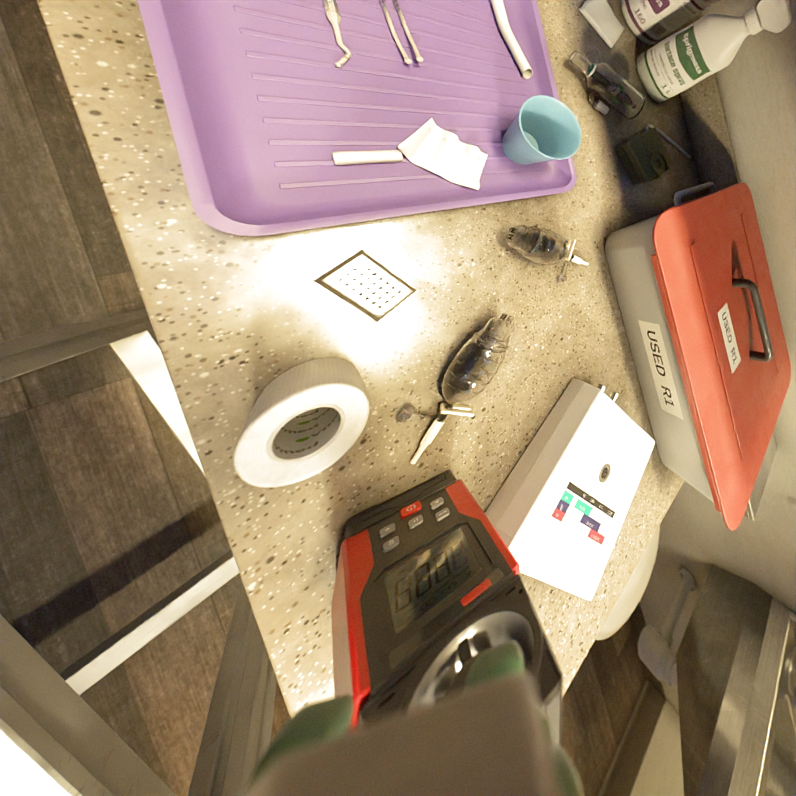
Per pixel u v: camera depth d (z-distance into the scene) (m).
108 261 0.564
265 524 0.172
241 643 0.405
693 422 0.327
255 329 0.179
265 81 0.195
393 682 0.119
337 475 0.195
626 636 1.272
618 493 0.298
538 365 0.308
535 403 0.299
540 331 0.315
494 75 0.315
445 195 0.261
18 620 0.469
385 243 0.231
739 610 0.751
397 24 0.256
